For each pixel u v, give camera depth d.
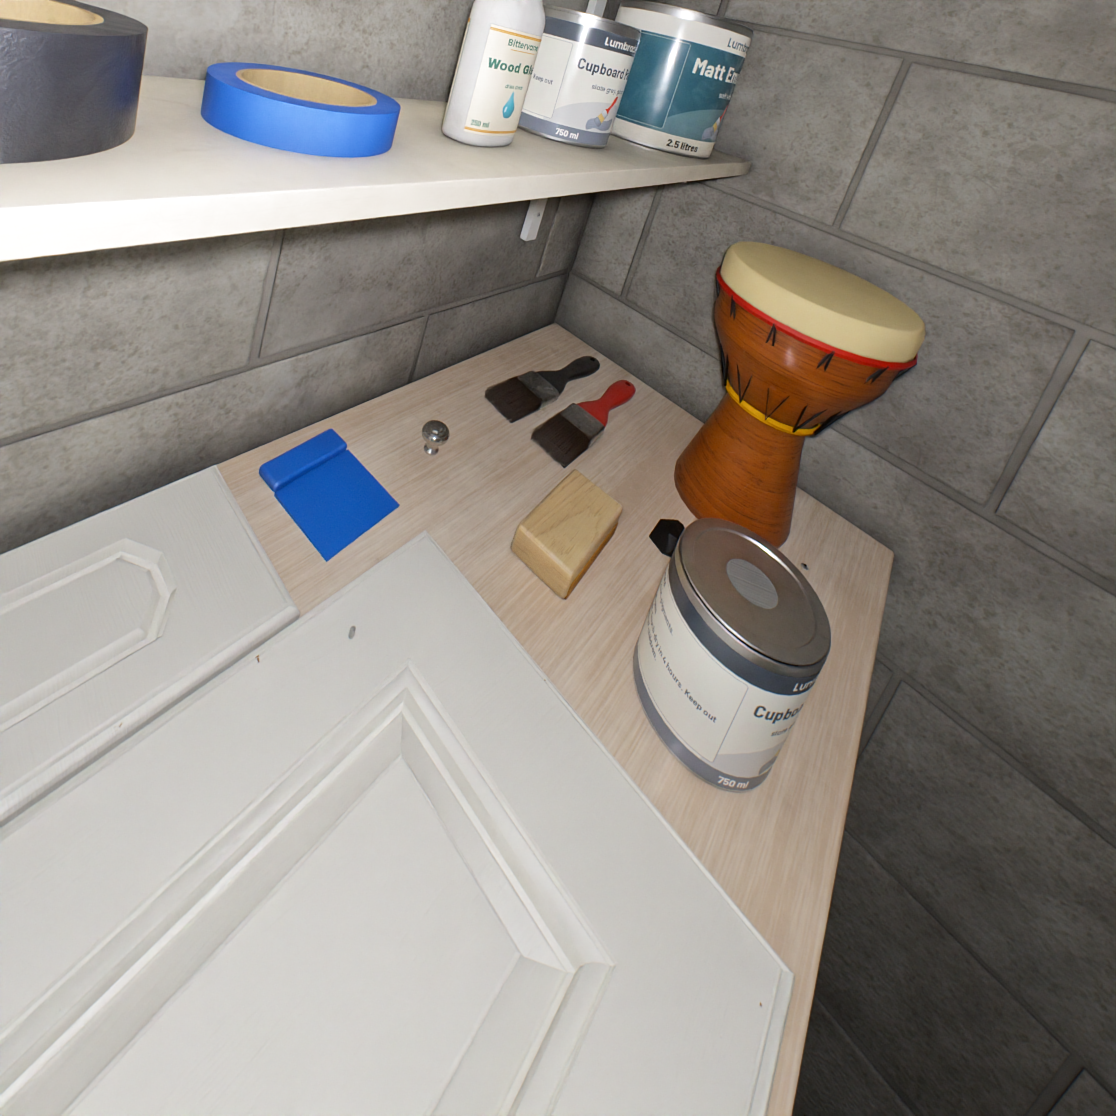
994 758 0.580
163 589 0.398
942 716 0.608
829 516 0.662
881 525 0.646
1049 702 0.554
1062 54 0.555
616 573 0.516
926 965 0.614
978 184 0.594
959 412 0.602
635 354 0.853
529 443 0.650
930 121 0.622
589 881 0.295
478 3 0.388
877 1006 0.642
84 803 0.276
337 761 0.320
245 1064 0.222
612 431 0.709
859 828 0.655
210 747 0.307
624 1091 0.237
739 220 0.755
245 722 0.320
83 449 0.428
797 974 0.307
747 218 0.748
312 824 0.293
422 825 0.299
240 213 0.222
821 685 0.465
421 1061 0.232
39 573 0.381
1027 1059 0.561
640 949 0.277
